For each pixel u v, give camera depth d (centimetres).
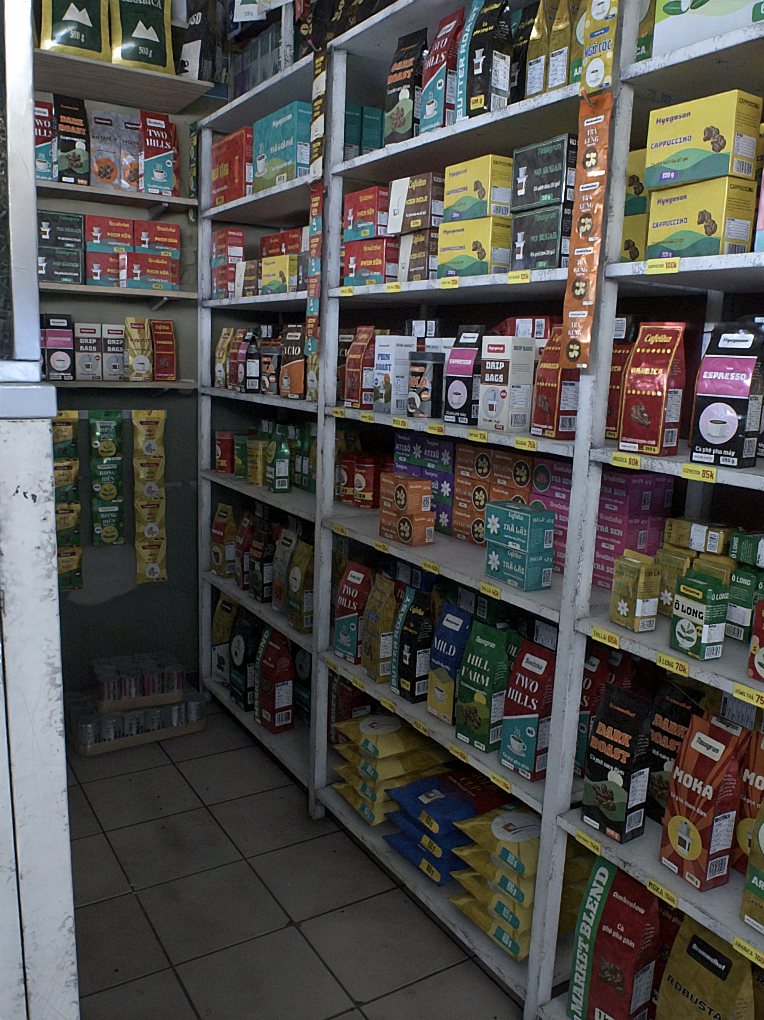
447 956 188.3
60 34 223.9
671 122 124.0
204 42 252.5
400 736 220.8
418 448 218.1
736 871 137.2
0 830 46.4
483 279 160.1
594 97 129.4
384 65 213.2
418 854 202.4
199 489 304.8
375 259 201.2
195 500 311.5
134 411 290.1
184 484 308.1
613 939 148.4
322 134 203.1
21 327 43.2
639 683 170.1
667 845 137.1
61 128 247.9
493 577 169.9
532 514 157.6
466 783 209.8
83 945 186.5
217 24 267.9
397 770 219.0
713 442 121.9
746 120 116.7
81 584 290.3
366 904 205.5
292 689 274.4
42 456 44.0
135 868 215.7
